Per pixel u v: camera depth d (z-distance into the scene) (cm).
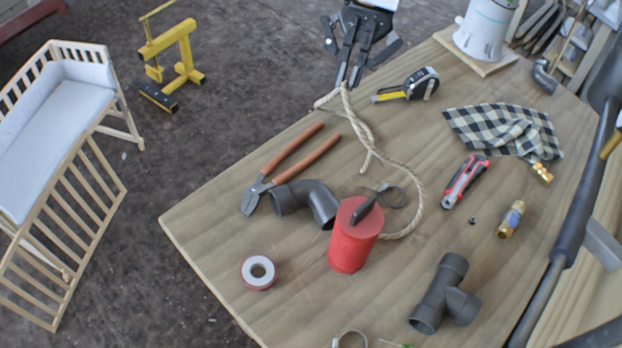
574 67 197.0
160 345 119.1
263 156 68.0
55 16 258.7
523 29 216.6
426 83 75.5
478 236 60.1
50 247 136.7
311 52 224.5
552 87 83.4
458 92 82.7
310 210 61.8
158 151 172.7
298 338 49.1
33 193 105.8
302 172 66.3
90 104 131.7
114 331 119.6
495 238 59.9
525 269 56.2
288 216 60.9
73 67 134.7
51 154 115.8
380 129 73.6
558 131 78.0
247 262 54.0
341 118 74.8
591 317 27.4
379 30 49.6
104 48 123.8
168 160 169.8
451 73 86.9
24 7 171.7
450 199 63.2
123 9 257.6
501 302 52.6
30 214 101.8
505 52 93.5
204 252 56.1
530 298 53.1
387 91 80.7
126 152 171.3
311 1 265.6
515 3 76.0
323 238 58.9
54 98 133.7
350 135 72.2
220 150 175.0
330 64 218.1
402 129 74.0
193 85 201.8
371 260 56.9
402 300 53.1
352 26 49.7
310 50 225.7
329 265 56.2
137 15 250.6
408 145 71.6
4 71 212.6
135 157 169.7
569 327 30.8
